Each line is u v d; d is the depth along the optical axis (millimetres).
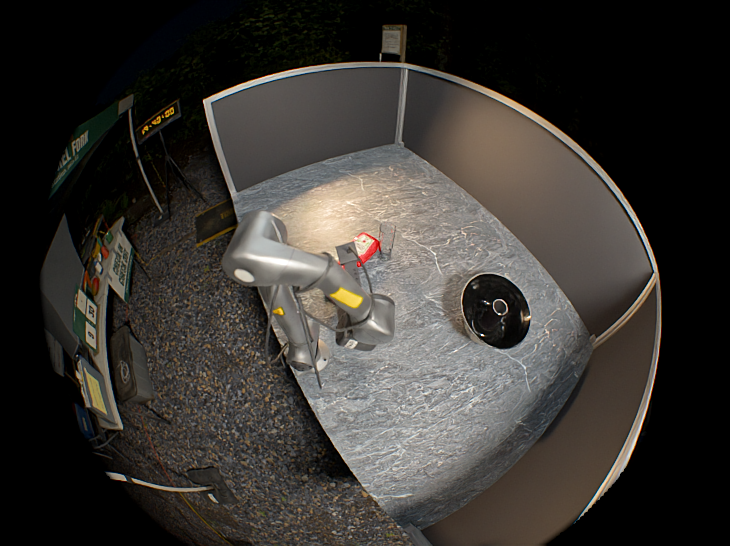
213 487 798
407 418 558
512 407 549
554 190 650
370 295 372
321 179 1114
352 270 530
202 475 793
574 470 136
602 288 558
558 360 617
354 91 961
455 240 906
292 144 1049
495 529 140
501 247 898
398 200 1029
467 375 621
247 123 831
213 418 1144
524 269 838
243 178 1039
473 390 594
